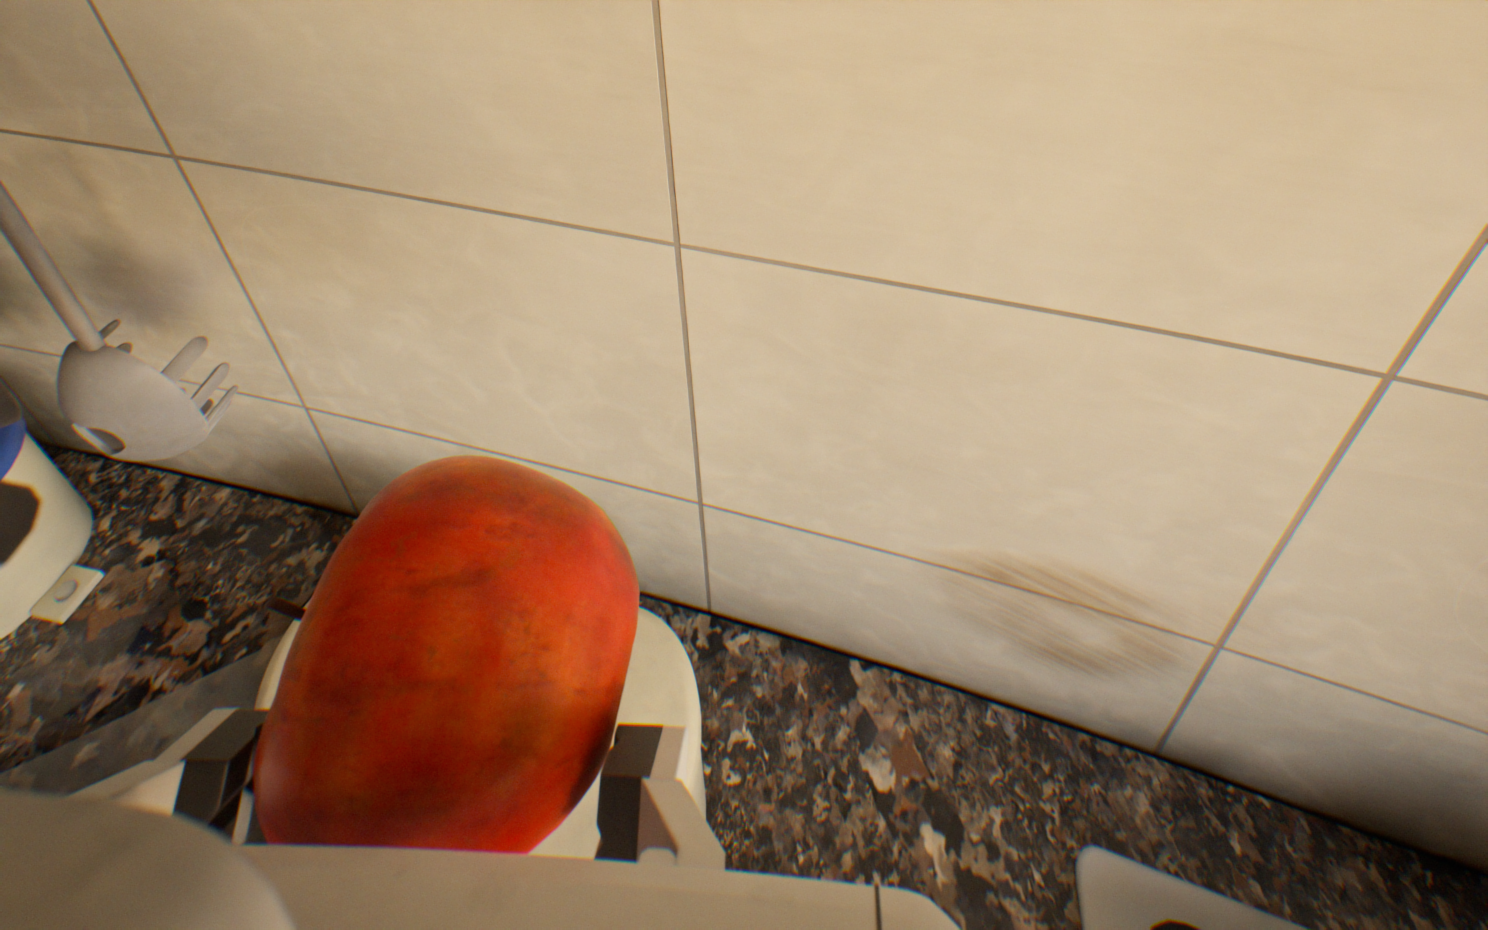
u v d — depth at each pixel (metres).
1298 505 0.297
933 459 0.339
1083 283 0.267
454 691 0.141
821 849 0.387
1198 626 0.353
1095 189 0.246
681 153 0.280
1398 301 0.240
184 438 0.353
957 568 0.379
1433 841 0.390
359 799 0.134
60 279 0.312
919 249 0.277
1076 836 0.392
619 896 0.110
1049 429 0.310
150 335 0.454
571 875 0.113
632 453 0.397
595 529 0.172
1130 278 0.261
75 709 0.442
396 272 0.363
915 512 0.363
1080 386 0.293
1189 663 0.369
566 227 0.317
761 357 0.331
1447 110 0.206
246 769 0.154
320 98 0.312
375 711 0.138
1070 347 0.284
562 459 0.418
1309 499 0.294
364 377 0.422
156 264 0.410
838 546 0.396
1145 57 0.218
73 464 0.554
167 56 0.320
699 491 0.401
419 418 0.432
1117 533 0.334
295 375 0.440
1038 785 0.406
